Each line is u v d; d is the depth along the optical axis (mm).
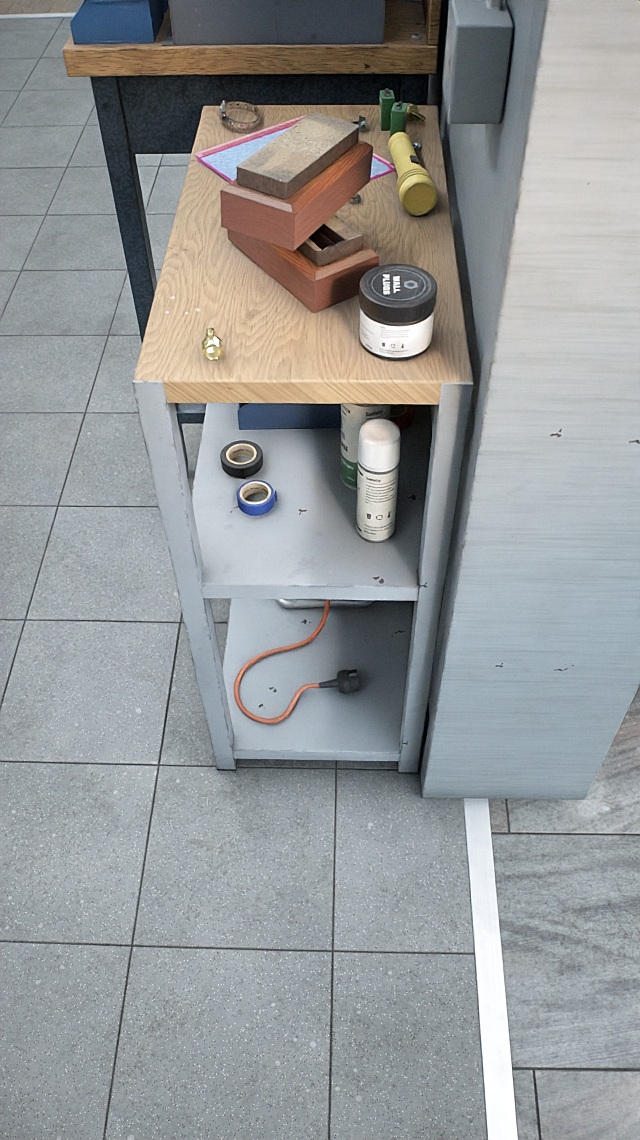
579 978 1304
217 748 1464
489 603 1078
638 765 1519
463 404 901
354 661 1576
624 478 913
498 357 802
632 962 1316
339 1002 1288
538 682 1209
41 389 2165
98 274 2475
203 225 1072
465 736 1325
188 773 1521
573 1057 1237
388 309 855
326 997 1293
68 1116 1198
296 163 883
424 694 1321
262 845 1440
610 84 619
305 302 959
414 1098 1208
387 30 1301
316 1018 1275
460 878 1401
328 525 1196
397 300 858
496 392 833
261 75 1314
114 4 1243
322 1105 1205
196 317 954
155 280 1613
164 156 2907
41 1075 1230
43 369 2214
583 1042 1249
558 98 628
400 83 1318
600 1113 1192
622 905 1370
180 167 2858
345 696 1531
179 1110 1202
